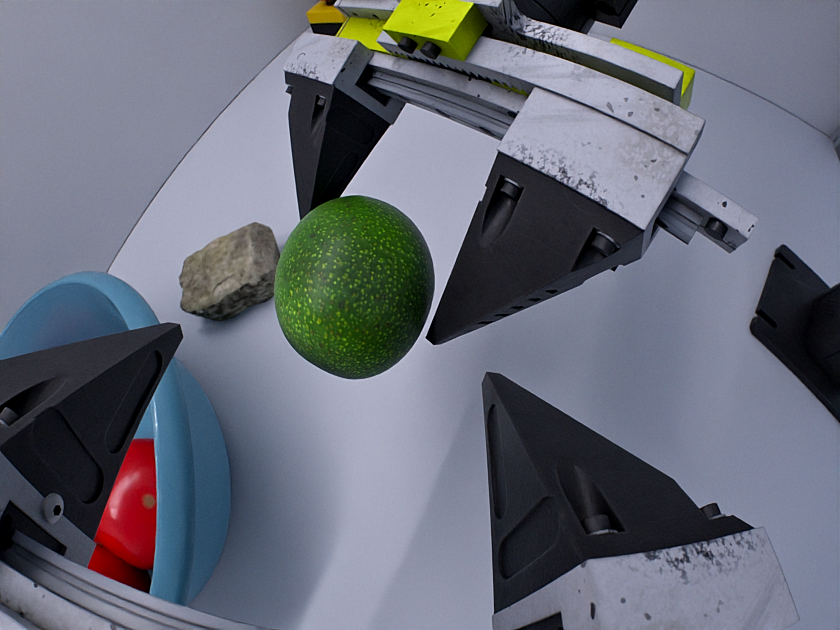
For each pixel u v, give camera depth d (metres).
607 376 0.281
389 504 0.265
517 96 0.097
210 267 0.307
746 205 0.324
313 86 0.131
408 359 0.304
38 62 0.196
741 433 0.248
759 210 0.320
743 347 0.273
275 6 0.449
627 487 0.060
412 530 0.256
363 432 0.287
